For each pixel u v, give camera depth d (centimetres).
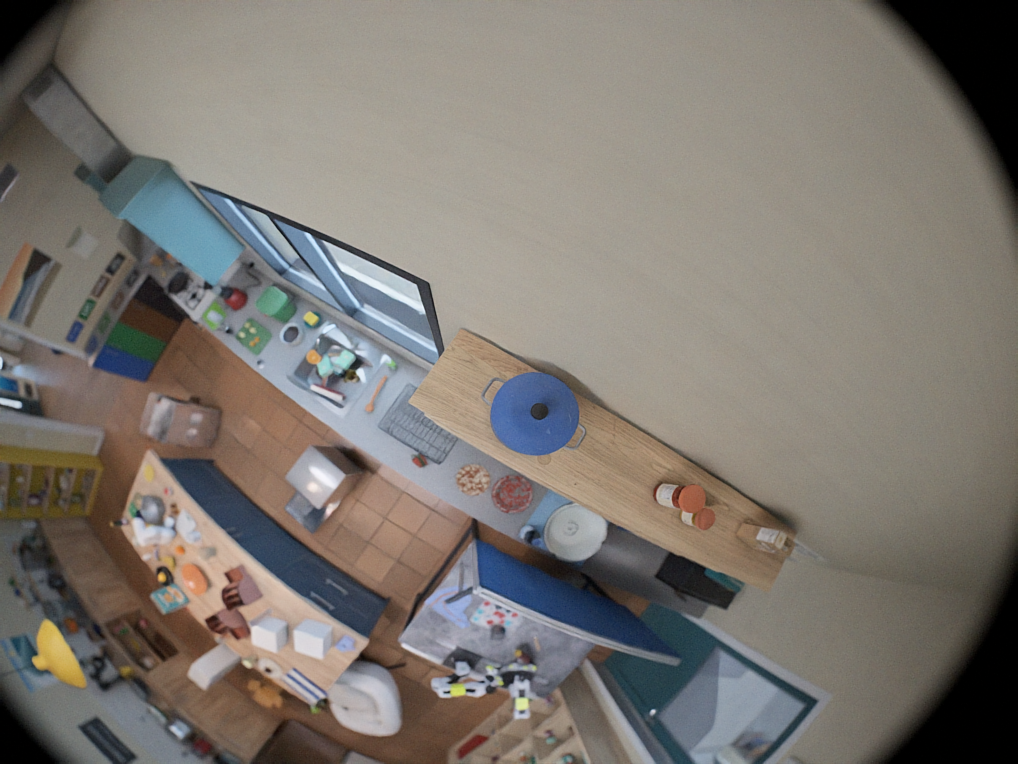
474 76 22.1
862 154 7.8
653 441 84.5
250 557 166.2
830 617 68.5
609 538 171.5
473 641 164.8
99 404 274.9
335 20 17.7
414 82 25.2
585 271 43.5
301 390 191.6
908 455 20.6
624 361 60.2
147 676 122.8
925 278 8.9
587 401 87.2
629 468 82.7
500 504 175.5
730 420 53.3
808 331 25.3
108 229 172.9
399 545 252.5
